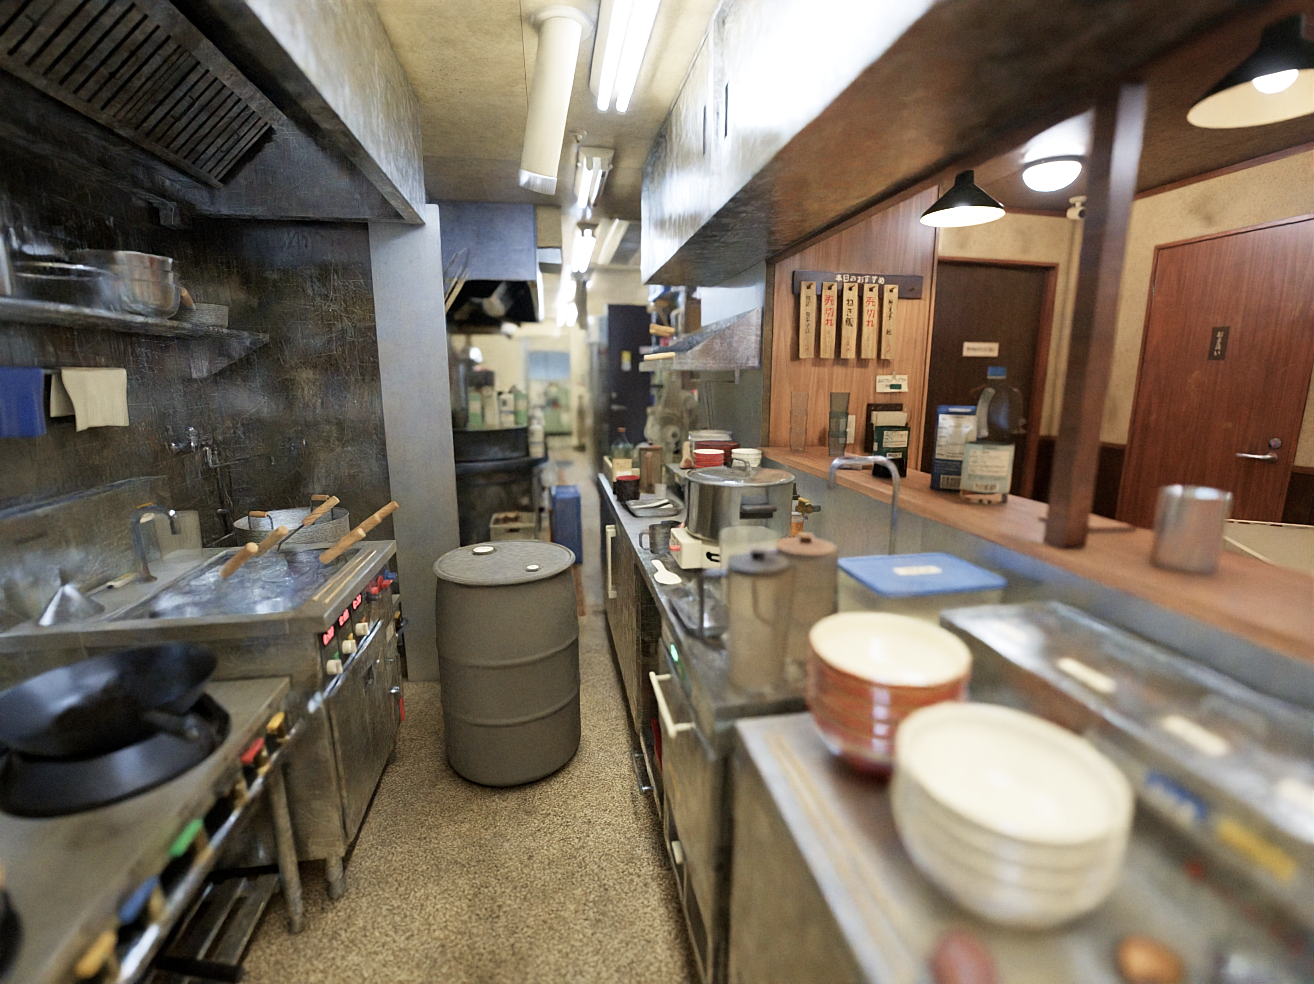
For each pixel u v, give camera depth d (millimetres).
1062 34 768
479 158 2721
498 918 1455
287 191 2124
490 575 1821
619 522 2292
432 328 2340
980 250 3458
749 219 1731
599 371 6696
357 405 2389
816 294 2369
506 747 1872
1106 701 680
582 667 2748
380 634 1806
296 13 1065
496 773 1888
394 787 1927
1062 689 716
